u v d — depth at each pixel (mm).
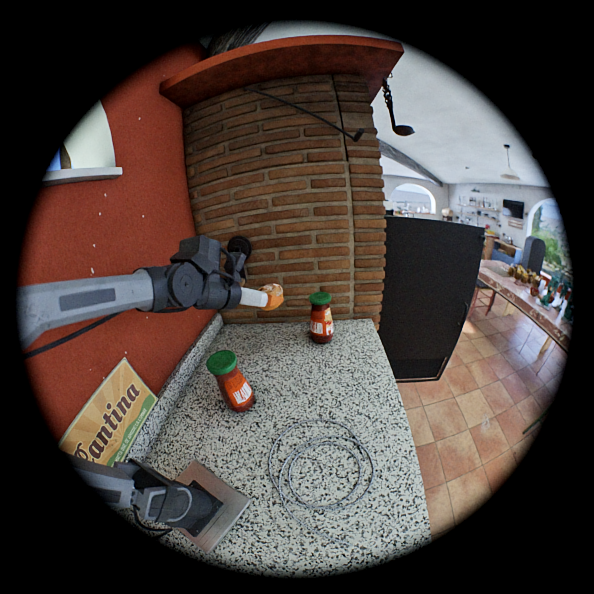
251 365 547
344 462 268
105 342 253
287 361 551
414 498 159
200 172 506
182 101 333
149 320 396
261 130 437
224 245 626
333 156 460
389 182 5006
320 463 274
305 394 437
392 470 227
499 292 1109
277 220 575
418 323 804
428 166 2997
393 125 368
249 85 346
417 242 647
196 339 593
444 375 1273
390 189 5113
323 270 638
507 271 1317
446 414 952
